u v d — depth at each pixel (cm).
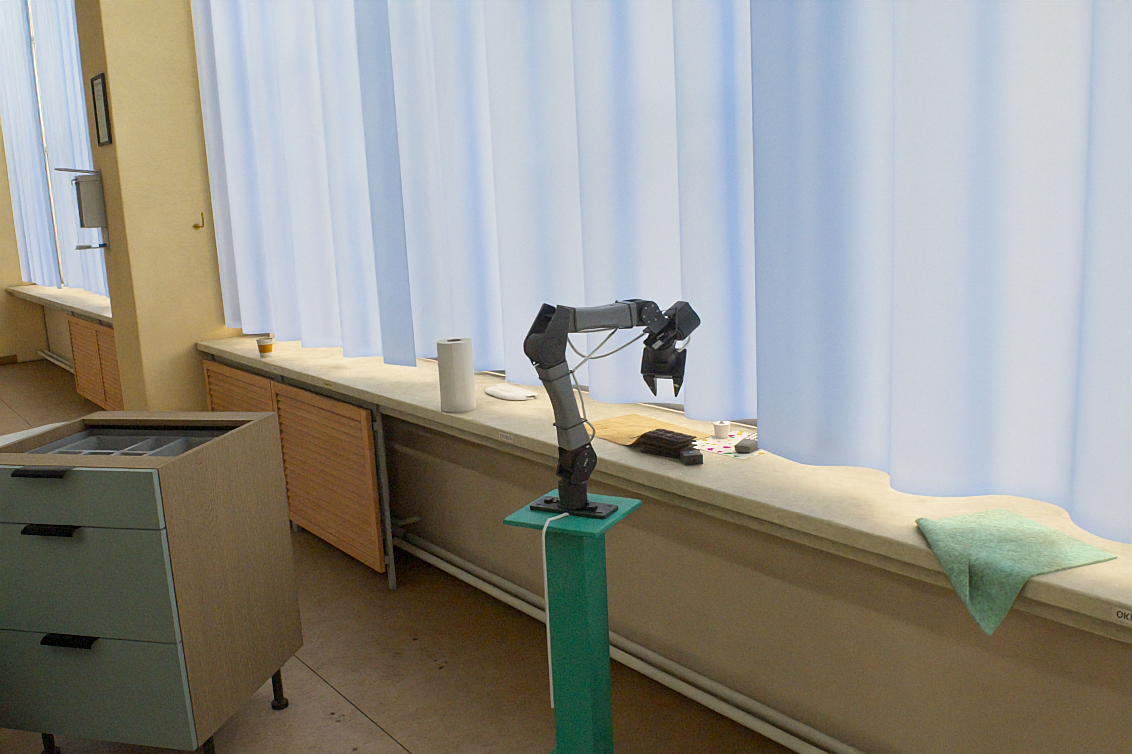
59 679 238.8
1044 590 158.9
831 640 237.8
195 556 235.8
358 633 329.9
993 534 179.2
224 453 248.9
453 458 368.7
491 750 256.4
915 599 216.7
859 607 229.5
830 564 234.4
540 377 209.1
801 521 198.2
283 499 278.5
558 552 214.4
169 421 272.9
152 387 481.8
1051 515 188.7
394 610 347.1
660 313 214.9
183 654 231.0
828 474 222.8
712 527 264.6
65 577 231.8
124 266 475.2
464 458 362.3
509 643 317.5
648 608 291.6
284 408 411.5
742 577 258.6
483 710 276.8
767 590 252.1
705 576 269.8
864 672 231.2
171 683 230.9
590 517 210.0
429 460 383.8
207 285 492.9
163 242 476.6
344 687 293.4
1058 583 157.6
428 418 313.7
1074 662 189.2
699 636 275.6
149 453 256.7
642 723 265.9
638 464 238.7
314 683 296.6
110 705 236.7
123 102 456.8
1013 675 200.2
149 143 466.6
